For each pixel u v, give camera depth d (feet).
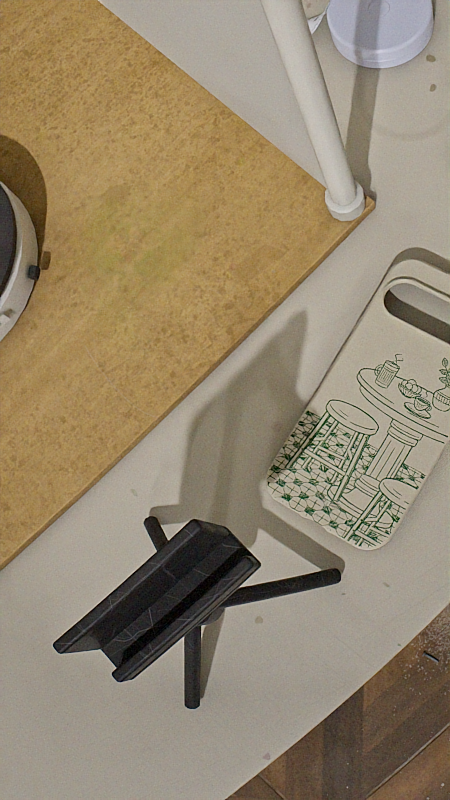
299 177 1.720
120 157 1.840
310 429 1.463
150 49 1.964
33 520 1.494
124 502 1.506
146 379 1.587
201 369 1.573
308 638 1.316
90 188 1.820
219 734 1.255
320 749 3.111
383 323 1.526
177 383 1.570
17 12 2.124
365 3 1.845
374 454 1.416
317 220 1.666
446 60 1.806
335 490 1.400
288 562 1.392
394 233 1.648
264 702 1.272
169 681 1.322
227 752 1.235
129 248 1.729
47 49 2.038
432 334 1.535
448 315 1.545
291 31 1.143
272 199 1.710
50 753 1.282
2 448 1.578
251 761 1.219
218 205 1.731
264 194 1.720
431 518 1.375
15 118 1.959
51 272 1.743
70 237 1.773
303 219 1.674
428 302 1.566
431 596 1.308
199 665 1.239
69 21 2.065
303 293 1.631
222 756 1.233
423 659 3.229
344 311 1.596
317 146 1.424
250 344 1.606
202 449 1.526
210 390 1.579
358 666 1.273
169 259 1.698
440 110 1.753
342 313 1.595
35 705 1.336
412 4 1.816
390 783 2.966
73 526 1.502
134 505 1.500
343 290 1.616
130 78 1.936
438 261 1.600
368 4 1.842
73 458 1.539
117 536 1.476
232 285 1.641
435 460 1.391
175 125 1.847
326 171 1.502
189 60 1.783
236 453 1.509
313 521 1.419
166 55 1.924
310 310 1.612
